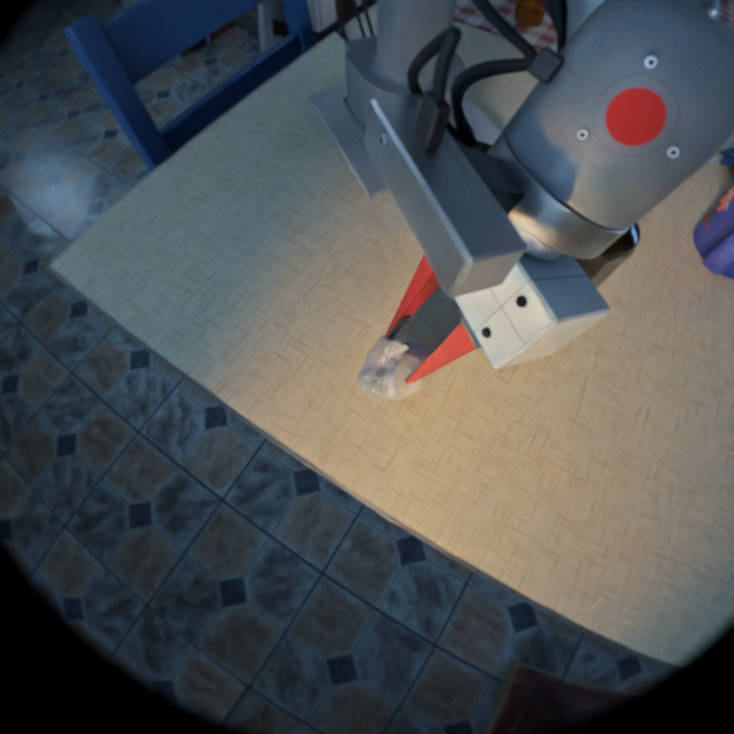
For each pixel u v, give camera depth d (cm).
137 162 149.9
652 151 14.2
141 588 84.3
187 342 36.8
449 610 86.2
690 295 41.7
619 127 14.2
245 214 44.3
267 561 89.6
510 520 30.7
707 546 29.7
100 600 81.6
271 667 78.6
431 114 14.4
